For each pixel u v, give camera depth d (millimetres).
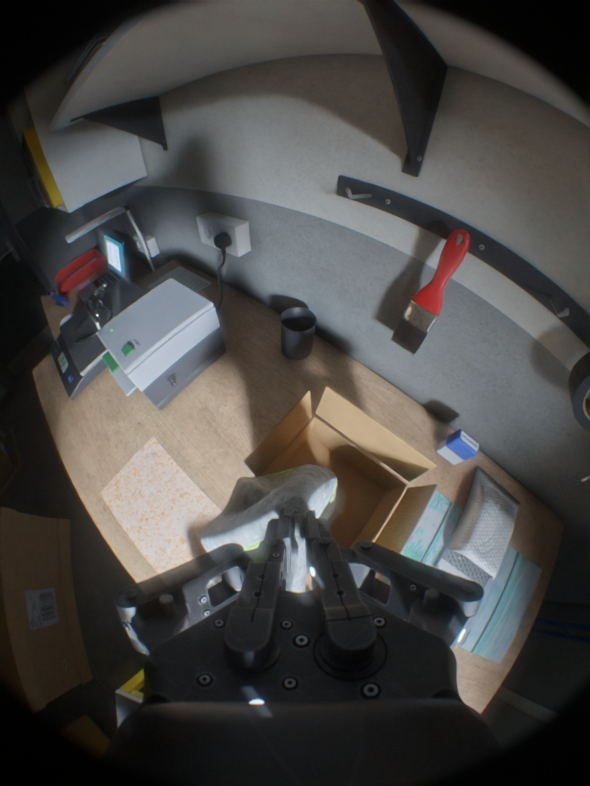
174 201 568
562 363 243
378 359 545
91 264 1028
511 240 205
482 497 404
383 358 532
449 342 386
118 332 403
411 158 202
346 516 413
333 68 149
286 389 545
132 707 201
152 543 371
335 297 499
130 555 354
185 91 249
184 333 430
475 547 346
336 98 189
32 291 1312
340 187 303
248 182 393
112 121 255
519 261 211
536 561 345
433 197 237
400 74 88
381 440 346
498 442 437
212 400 524
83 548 995
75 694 450
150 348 385
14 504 1012
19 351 1444
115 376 446
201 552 374
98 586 901
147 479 430
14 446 1222
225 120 289
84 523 1070
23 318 1349
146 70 114
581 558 372
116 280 987
